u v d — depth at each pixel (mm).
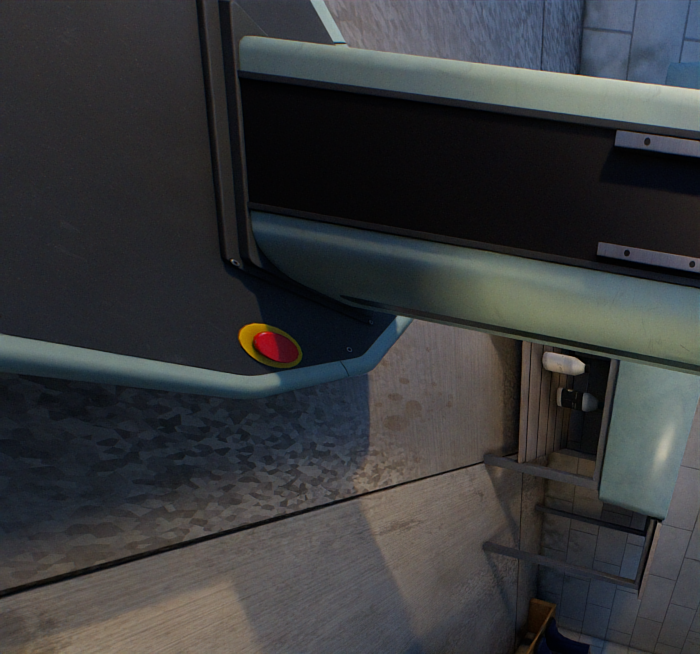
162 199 210
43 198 173
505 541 1351
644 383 818
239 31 217
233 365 262
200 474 388
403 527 745
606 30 1004
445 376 766
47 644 310
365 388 572
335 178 228
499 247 222
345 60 211
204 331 242
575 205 210
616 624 2022
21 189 167
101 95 182
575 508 1731
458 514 956
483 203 218
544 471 1005
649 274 212
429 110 210
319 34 268
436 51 558
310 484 517
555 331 257
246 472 432
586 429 1541
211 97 218
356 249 237
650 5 968
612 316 228
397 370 630
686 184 199
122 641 357
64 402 290
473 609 1202
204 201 228
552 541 1848
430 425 754
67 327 188
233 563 441
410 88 209
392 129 216
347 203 230
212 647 439
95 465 314
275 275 266
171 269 220
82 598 324
